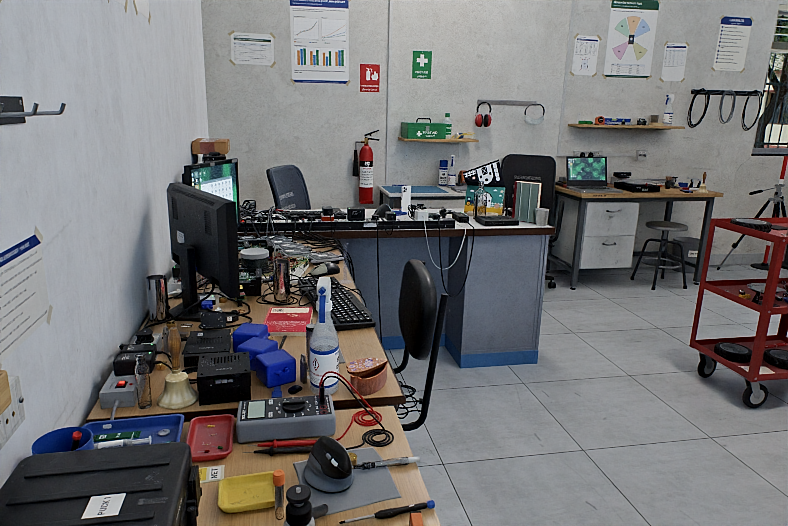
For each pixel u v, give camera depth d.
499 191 3.237
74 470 0.768
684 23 4.718
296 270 2.129
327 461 0.922
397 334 3.303
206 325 1.561
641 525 1.958
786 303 2.737
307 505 0.735
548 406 2.726
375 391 1.249
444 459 2.294
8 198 0.855
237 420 1.049
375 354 1.443
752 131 5.101
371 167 4.403
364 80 4.334
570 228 4.586
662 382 3.000
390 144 4.500
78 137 1.166
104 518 0.682
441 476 2.188
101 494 0.724
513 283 3.033
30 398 0.911
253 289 1.841
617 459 2.325
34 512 0.693
